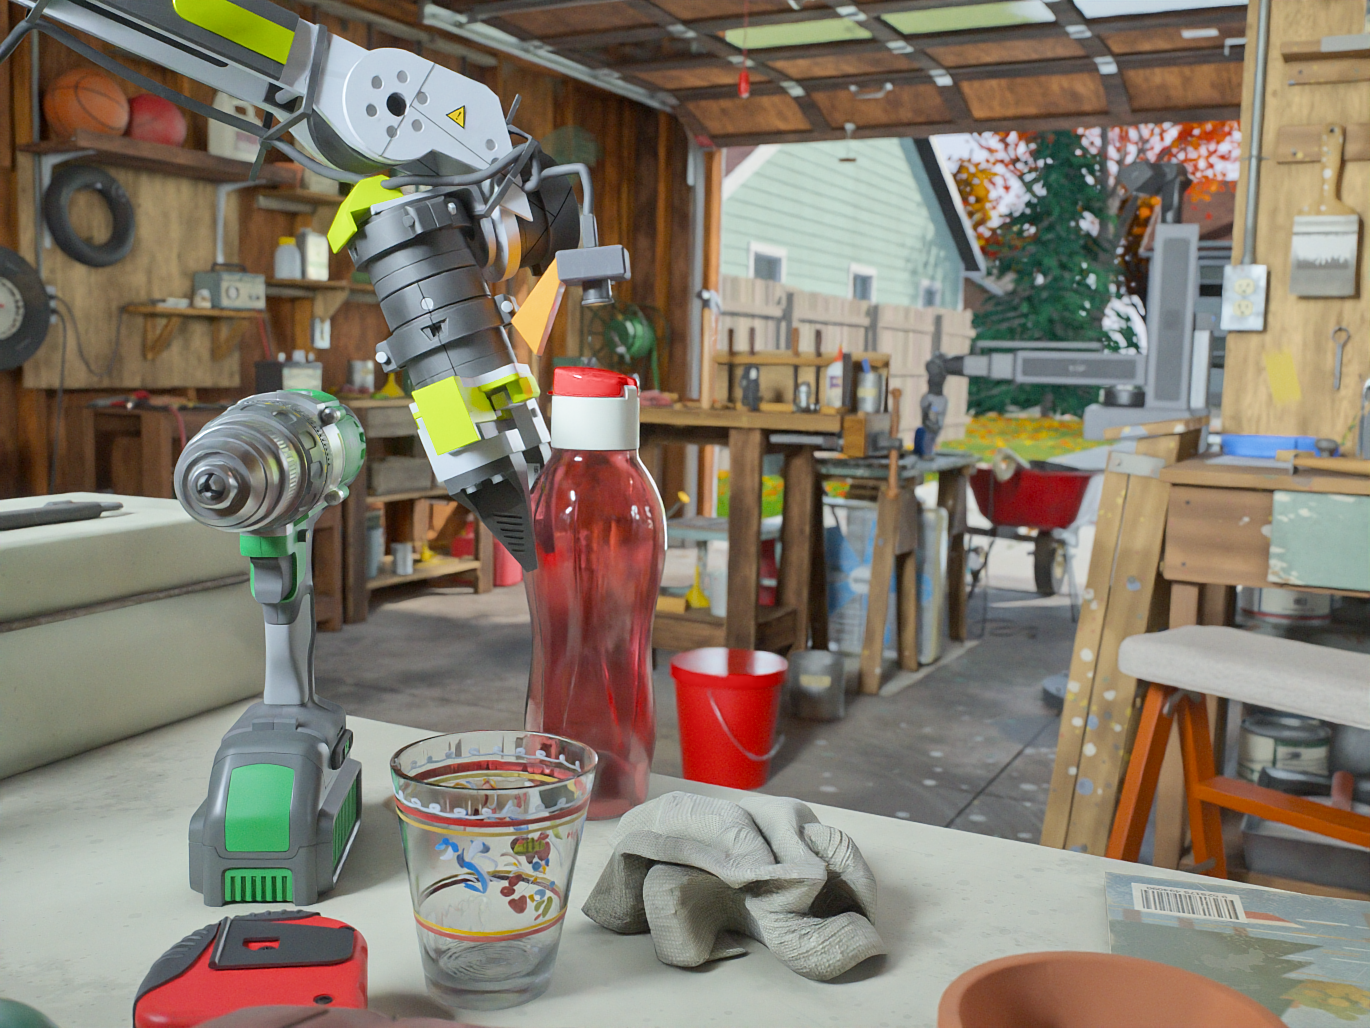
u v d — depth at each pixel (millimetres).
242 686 939
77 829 681
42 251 4105
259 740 607
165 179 4496
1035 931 587
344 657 4343
